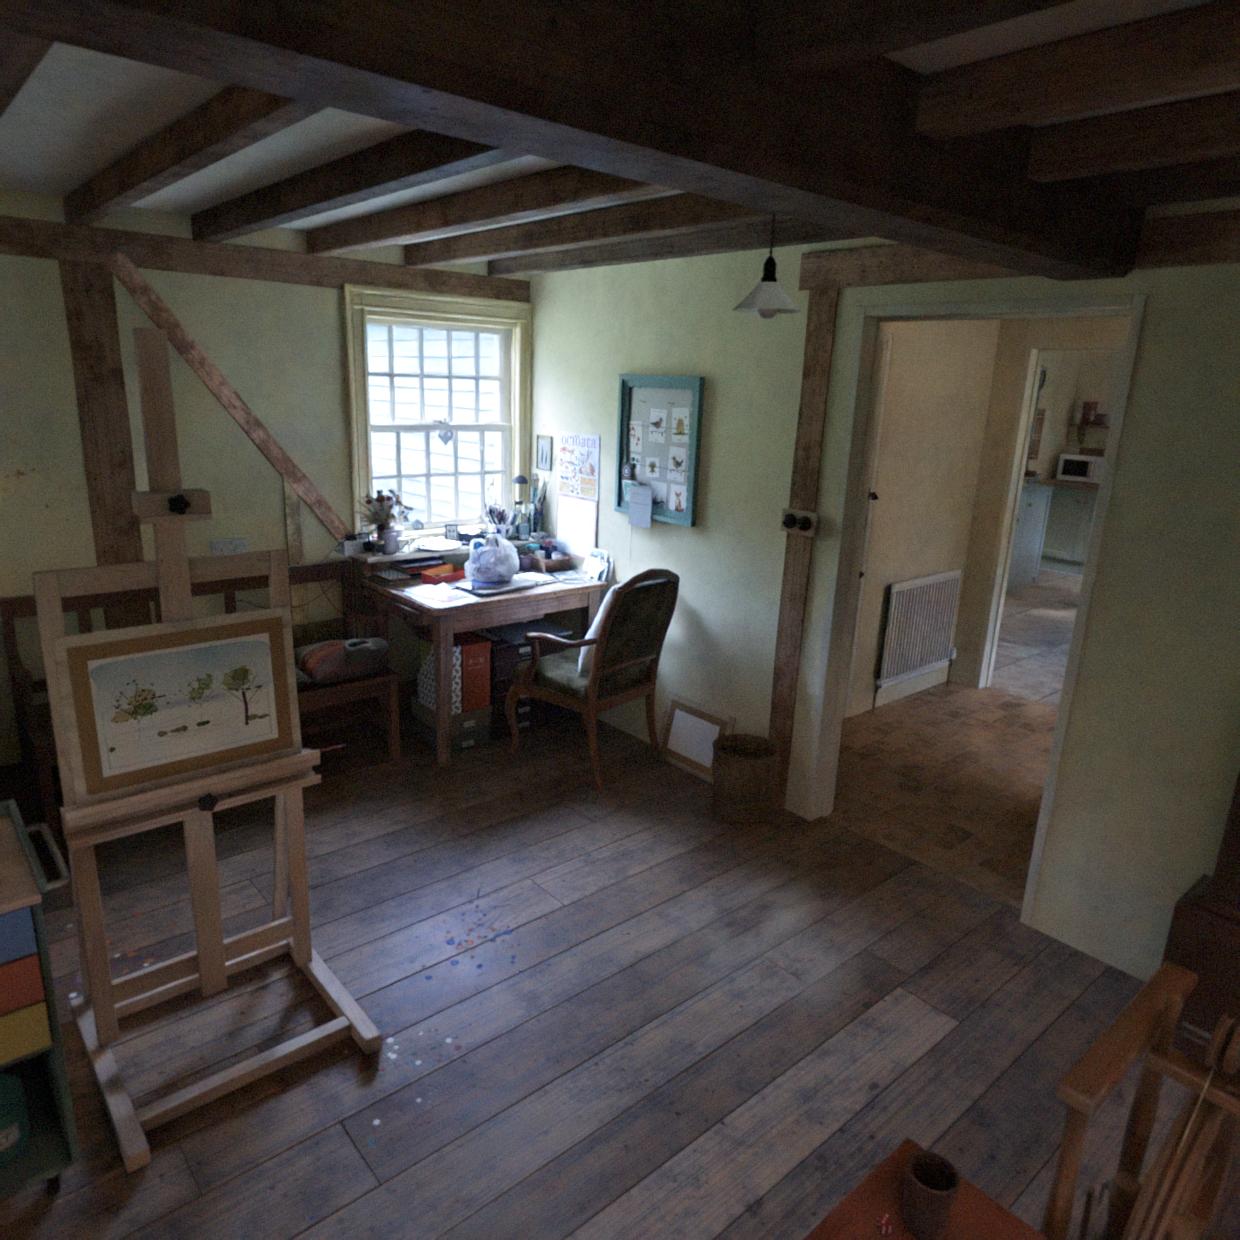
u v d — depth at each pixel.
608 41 1.170
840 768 4.103
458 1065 2.251
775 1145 2.050
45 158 2.572
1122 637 2.585
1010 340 4.846
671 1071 2.259
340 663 3.738
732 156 1.373
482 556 3.993
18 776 3.472
